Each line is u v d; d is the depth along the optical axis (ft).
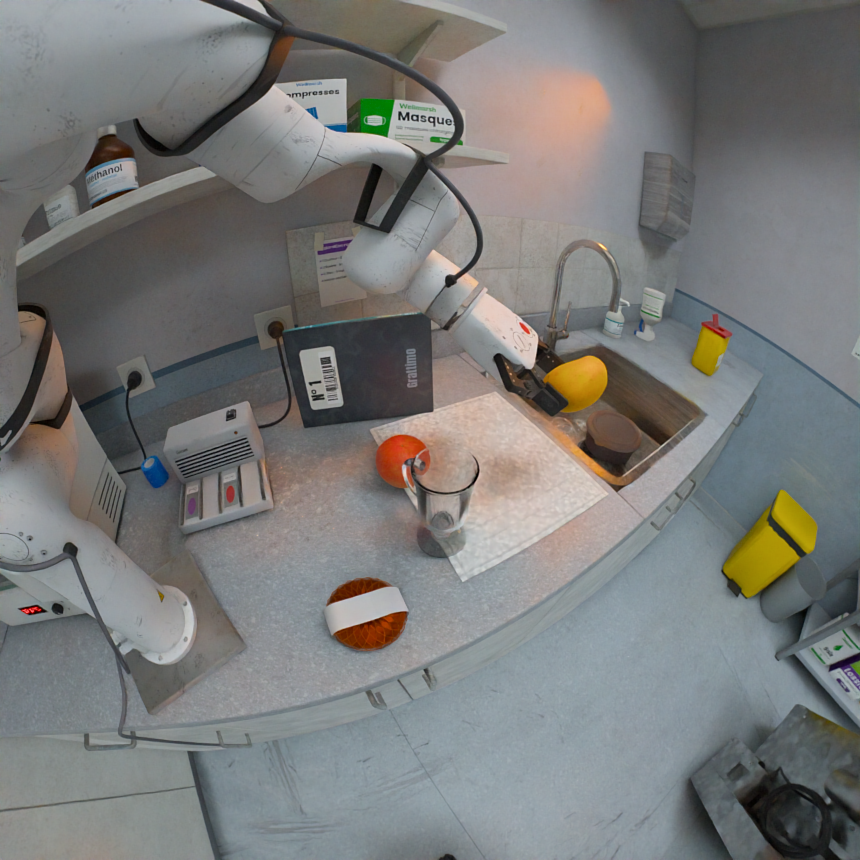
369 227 0.905
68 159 0.206
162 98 0.195
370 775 2.041
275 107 0.427
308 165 0.579
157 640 0.783
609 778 1.694
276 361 2.289
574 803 1.542
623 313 3.813
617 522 1.512
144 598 0.768
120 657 0.516
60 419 0.585
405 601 1.254
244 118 0.401
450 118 1.240
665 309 4.349
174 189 0.839
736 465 3.941
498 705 2.779
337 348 1.881
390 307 2.454
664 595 3.596
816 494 2.369
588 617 3.590
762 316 2.885
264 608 1.172
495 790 1.857
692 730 1.821
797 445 2.701
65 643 0.679
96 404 1.604
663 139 2.366
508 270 2.717
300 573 1.335
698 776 1.235
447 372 2.705
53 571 0.418
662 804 1.189
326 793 1.778
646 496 1.629
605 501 1.631
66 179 0.251
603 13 1.086
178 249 1.465
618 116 2.016
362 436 2.089
